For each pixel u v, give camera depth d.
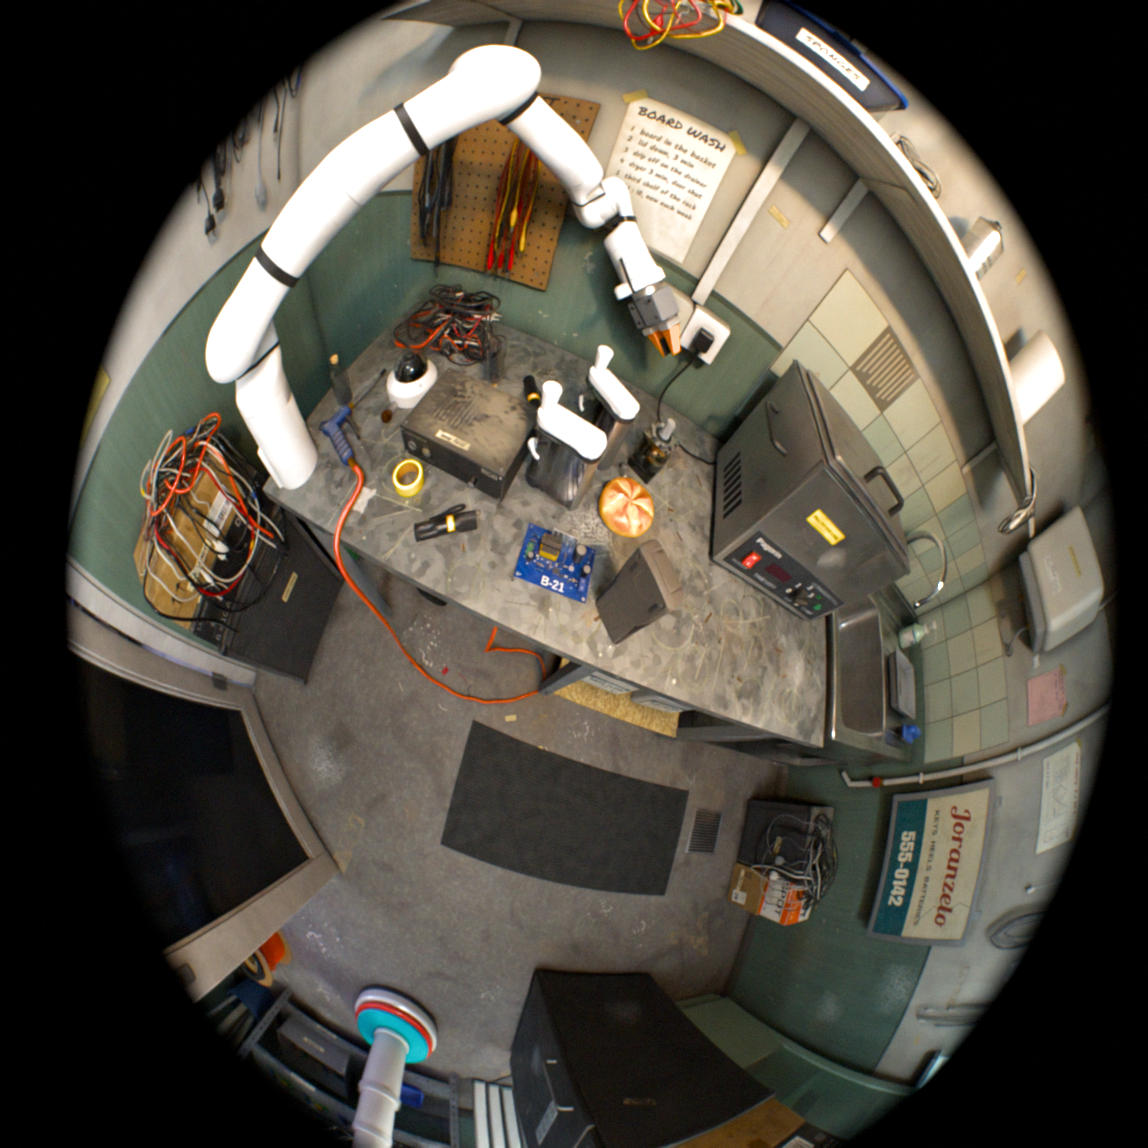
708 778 1.361
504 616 0.456
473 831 0.989
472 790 1.041
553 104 0.200
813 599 0.575
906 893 0.448
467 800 1.022
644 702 1.100
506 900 0.934
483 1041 0.602
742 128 0.178
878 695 0.759
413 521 0.448
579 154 0.225
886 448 0.533
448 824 0.967
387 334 0.537
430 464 0.484
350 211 0.136
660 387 0.702
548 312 0.609
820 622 0.707
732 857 1.266
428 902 0.826
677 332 0.481
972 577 0.590
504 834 1.025
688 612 0.564
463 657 1.186
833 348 0.441
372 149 0.086
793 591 0.581
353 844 0.792
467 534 0.473
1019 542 0.329
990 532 0.428
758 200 0.278
